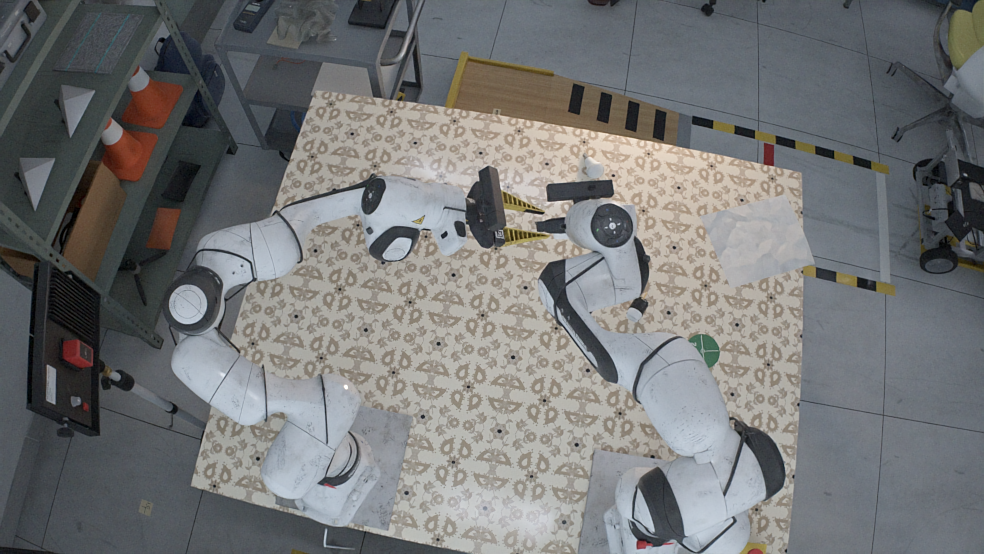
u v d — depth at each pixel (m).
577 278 1.152
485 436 1.649
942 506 2.280
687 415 0.912
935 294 2.614
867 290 2.622
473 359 1.720
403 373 1.706
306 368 1.710
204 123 2.896
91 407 1.371
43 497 2.297
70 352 1.256
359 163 1.930
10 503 2.198
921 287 2.627
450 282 1.796
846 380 2.482
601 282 1.152
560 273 1.157
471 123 1.979
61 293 1.281
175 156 2.715
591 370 1.709
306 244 1.837
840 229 2.725
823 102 2.974
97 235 2.049
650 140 2.843
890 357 2.513
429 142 1.955
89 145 1.850
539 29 3.104
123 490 2.322
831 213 2.753
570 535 1.560
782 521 1.560
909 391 2.459
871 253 2.685
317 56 2.060
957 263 2.454
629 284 1.157
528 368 1.712
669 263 1.817
